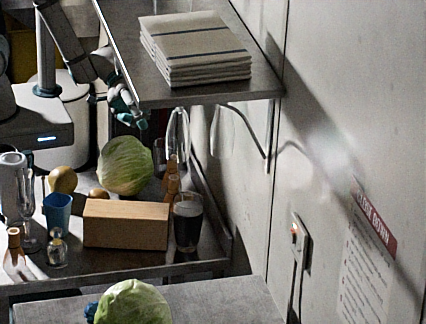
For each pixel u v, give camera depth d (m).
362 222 2.109
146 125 3.340
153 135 4.629
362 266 2.130
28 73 5.437
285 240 2.575
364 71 2.046
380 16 1.957
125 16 2.725
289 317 2.545
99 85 4.844
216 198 3.128
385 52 1.950
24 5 4.527
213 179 3.140
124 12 2.743
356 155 2.119
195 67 2.432
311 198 2.380
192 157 3.308
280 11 2.461
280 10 2.460
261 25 2.598
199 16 2.613
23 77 5.442
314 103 2.309
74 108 4.869
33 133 3.523
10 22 5.366
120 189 3.174
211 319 2.493
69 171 3.199
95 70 3.516
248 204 2.833
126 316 2.284
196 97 2.421
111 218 2.989
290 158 2.487
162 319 2.300
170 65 2.414
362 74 2.056
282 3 2.443
